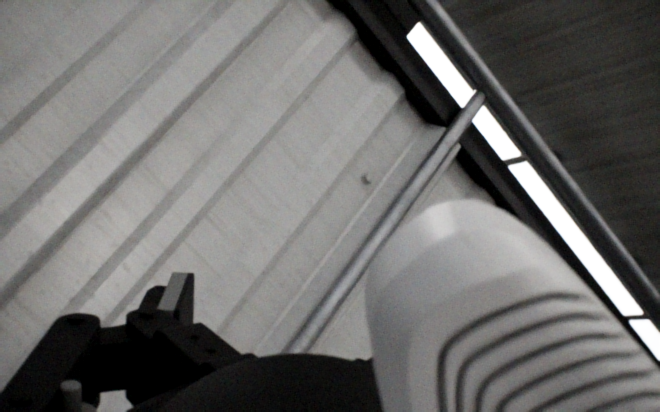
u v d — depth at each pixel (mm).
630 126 4327
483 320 111
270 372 168
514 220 124
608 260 1143
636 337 1178
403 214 964
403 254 117
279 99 938
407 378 112
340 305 907
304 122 960
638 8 3818
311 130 964
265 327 902
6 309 767
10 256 754
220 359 214
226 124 908
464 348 111
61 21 827
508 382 112
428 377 112
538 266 110
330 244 958
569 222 4697
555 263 114
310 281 937
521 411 113
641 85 4113
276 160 935
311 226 948
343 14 1000
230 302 876
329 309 895
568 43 4177
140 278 829
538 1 4095
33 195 780
